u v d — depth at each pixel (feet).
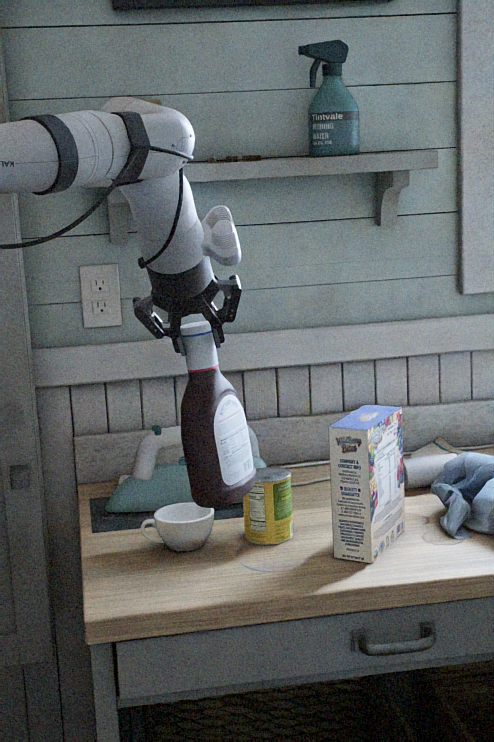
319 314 6.618
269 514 5.299
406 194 6.578
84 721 6.823
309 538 5.394
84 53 6.116
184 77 6.233
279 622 4.762
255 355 6.527
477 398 6.893
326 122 6.115
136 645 4.666
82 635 6.721
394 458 5.236
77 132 3.252
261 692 6.523
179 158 3.594
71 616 6.687
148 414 6.545
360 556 5.044
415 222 6.621
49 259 6.284
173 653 4.702
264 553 5.225
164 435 5.849
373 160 6.071
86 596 4.826
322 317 6.624
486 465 5.501
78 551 6.622
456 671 6.718
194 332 4.435
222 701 6.484
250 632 4.746
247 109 6.325
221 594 4.769
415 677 6.618
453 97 6.522
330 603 4.748
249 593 4.764
